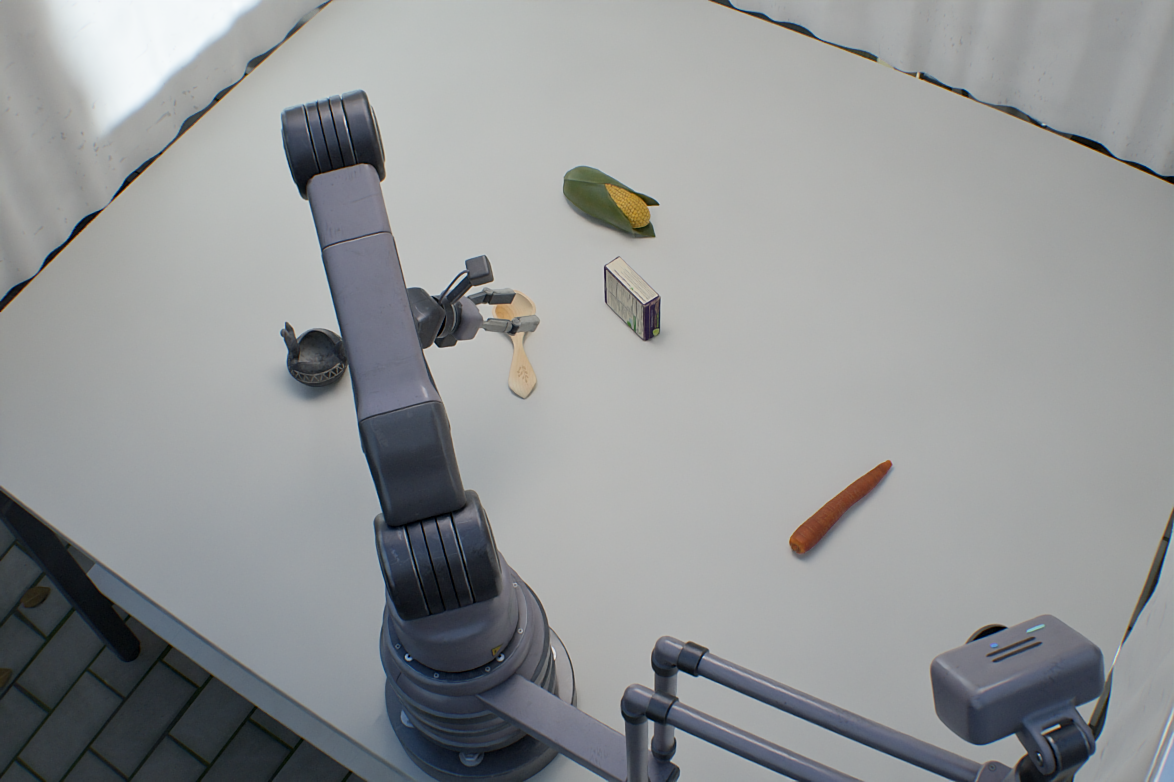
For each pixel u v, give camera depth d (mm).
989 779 790
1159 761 656
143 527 1485
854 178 1783
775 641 1375
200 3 1816
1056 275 1667
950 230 1720
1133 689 1207
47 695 2217
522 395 1575
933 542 1438
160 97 1824
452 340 1392
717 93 1897
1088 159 1796
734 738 848
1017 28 1745
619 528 1466
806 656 1363
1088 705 1308
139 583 1440
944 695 712
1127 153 1783
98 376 1624
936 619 1381
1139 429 1516
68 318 1685
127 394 1604
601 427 1550
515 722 1137
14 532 1857
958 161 1798
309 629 1401
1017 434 1520
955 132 1834
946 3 1792
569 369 1603
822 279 1675
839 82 1905
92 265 1742
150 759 2142
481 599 1053
